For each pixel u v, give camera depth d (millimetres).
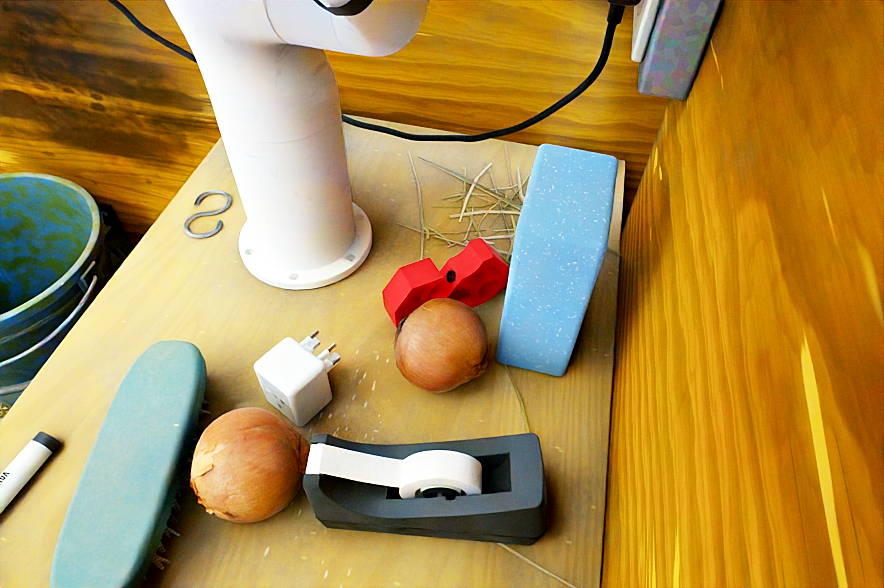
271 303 548
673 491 296
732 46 344
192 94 768
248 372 501
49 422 464
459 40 640
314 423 474
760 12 304
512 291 440
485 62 653
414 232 615
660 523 306
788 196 227
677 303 356
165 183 906
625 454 416
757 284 240
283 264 557
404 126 729
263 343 520
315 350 518
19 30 746
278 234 526
